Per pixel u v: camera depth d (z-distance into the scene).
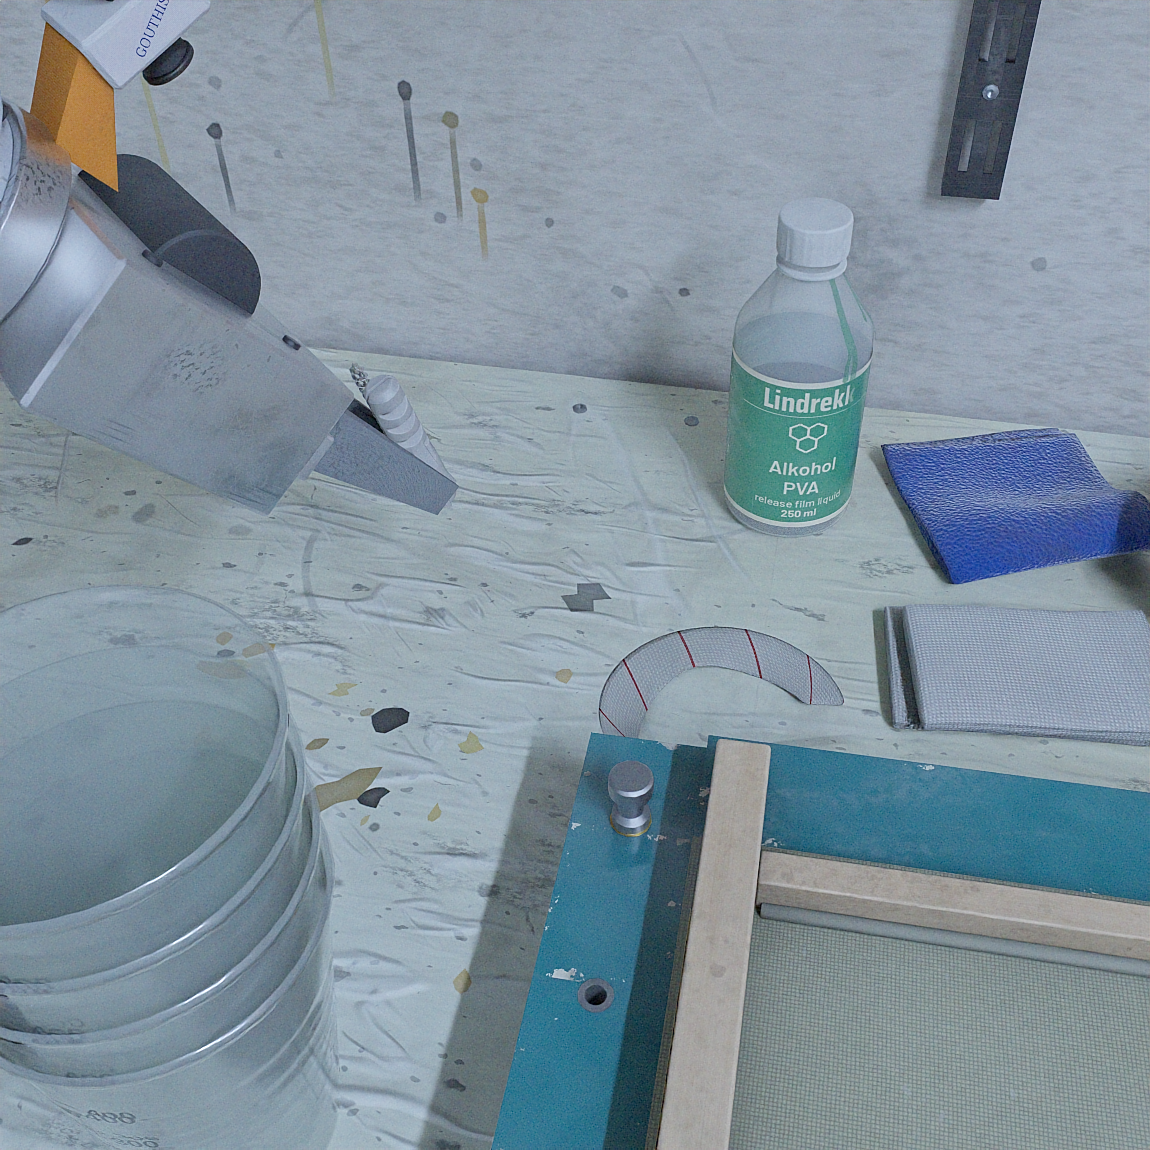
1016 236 0.605
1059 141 0.571
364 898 0.462
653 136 0.613
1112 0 0.528
